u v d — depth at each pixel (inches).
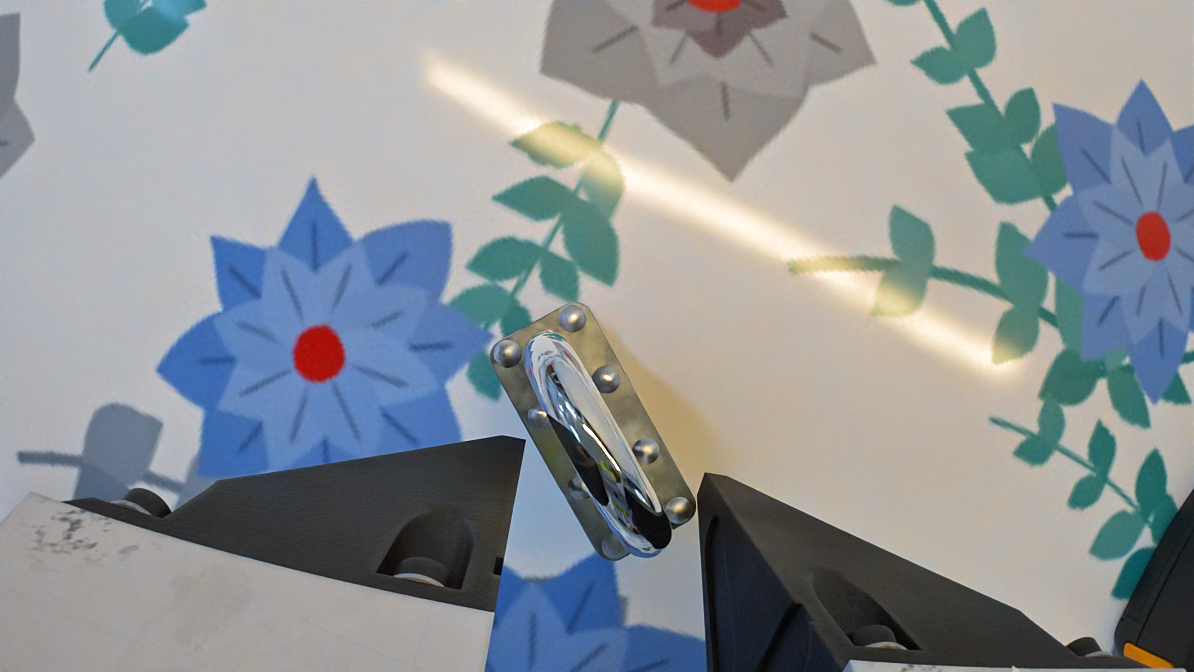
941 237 6.07
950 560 5.97
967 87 6.14
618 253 5.94
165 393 5.72
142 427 5.70
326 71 5.89
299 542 2.52
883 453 5.97
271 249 5.81
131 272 5.74
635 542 3.58
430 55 5.93
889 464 5.97
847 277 6.02
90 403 5.68
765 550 3.51
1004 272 6.09
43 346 5.67
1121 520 6.06
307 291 5.81
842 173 6.05
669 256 5.96
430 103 5.92
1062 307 6.11
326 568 2.37
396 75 5.91
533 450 5.85
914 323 6.03
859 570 3.44
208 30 5.85
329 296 5.82
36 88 5.75
